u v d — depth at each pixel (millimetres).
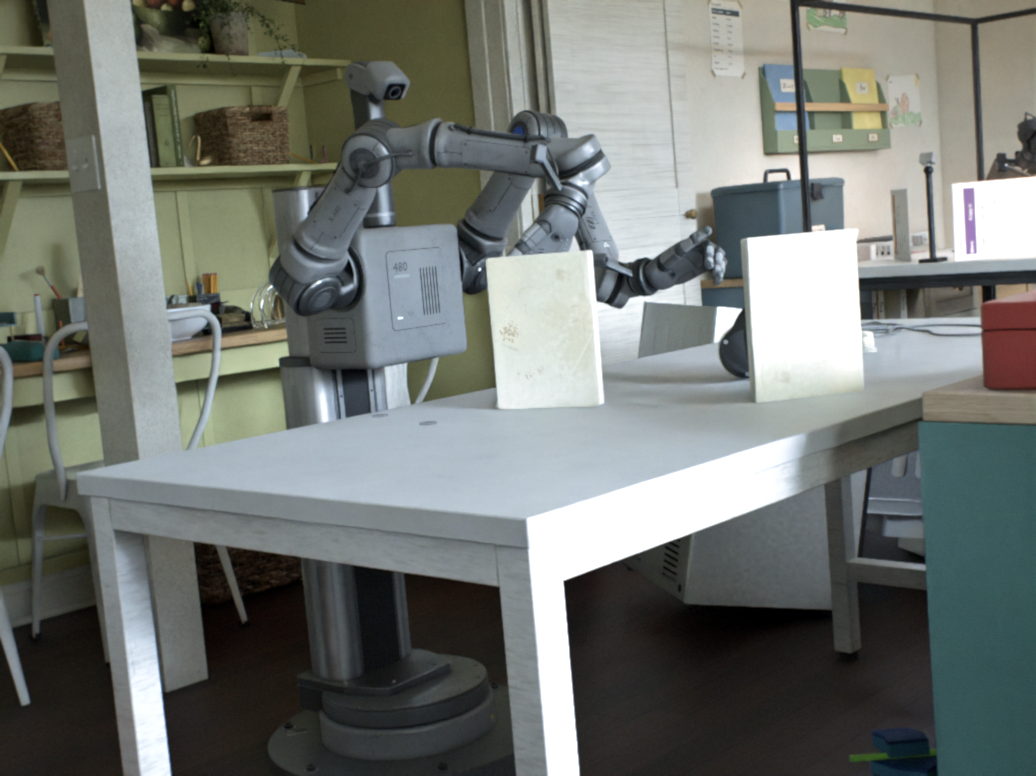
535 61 4067
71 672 3414
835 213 4608
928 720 2623
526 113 2526
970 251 3924
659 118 4343
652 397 1938
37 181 3806
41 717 3091
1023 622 1353
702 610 3474
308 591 2668
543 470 1427
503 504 1266
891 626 3216
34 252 3952
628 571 3923
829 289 1795
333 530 1390
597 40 4118
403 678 2633
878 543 4002
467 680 2639
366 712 2534
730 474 1420
